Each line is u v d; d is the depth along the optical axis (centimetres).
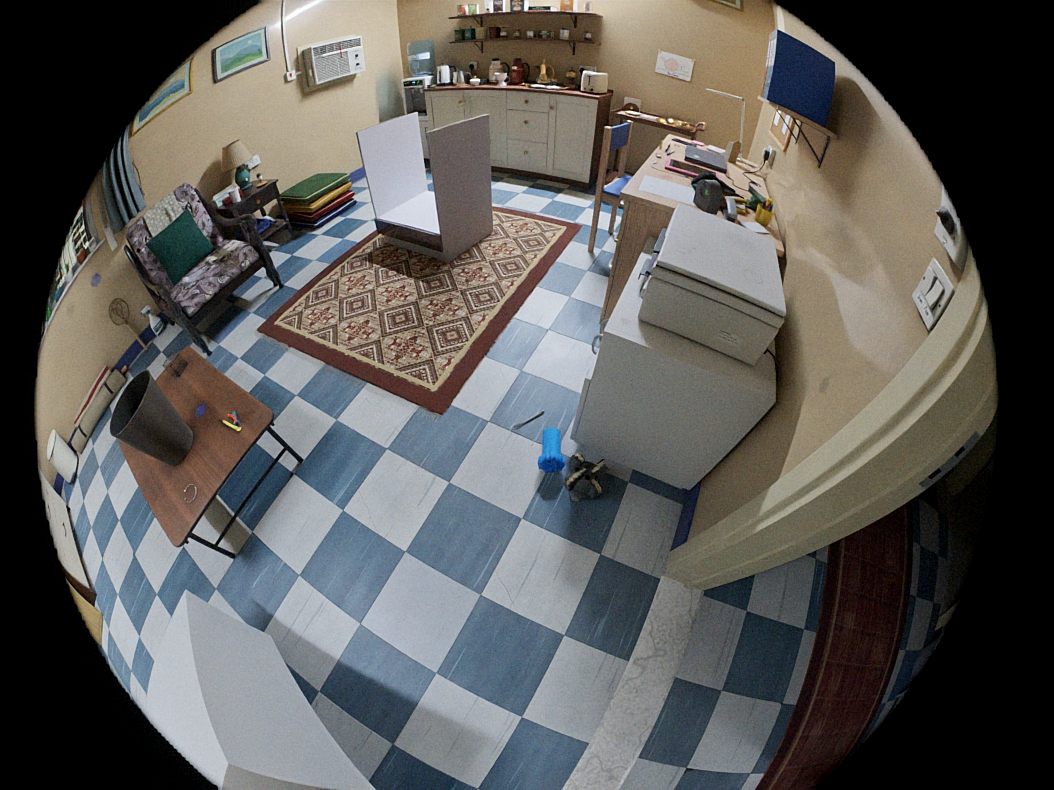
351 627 99.2
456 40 220.8
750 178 141.3
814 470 49.6
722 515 86.8
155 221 133.2
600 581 110.0
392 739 78.7
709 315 77.2
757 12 100.1
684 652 94.7
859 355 45.7
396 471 132.4
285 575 107.1
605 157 164.1
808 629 92.5
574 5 165.4
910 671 58.5
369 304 187.9
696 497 115.3
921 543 100.9
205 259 169.8
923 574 90.8
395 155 189.4
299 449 136.6
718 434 94.1
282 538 114.9
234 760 25.3
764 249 82.3
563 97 219.2
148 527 109.1
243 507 109.5
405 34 232.8
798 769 55.6
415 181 216.1
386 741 78.0
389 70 259.3
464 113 260.9
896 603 87.6
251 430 103.5
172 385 115.3
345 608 102.7
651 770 71.7
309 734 51.7
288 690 65.8
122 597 85.4
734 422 87.6
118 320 149.5
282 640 93.6
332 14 157.1
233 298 201.3
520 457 136.3
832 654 83.9
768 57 56.6
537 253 215.1
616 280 141.7
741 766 66.0
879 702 58.6
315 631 97.0
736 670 88.7
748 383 78.5
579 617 103.5
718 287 71.1
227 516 117.6
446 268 205.7
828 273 63.6
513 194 271.0
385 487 128.5
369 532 118.5
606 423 116.1
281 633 94.9
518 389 154.5
